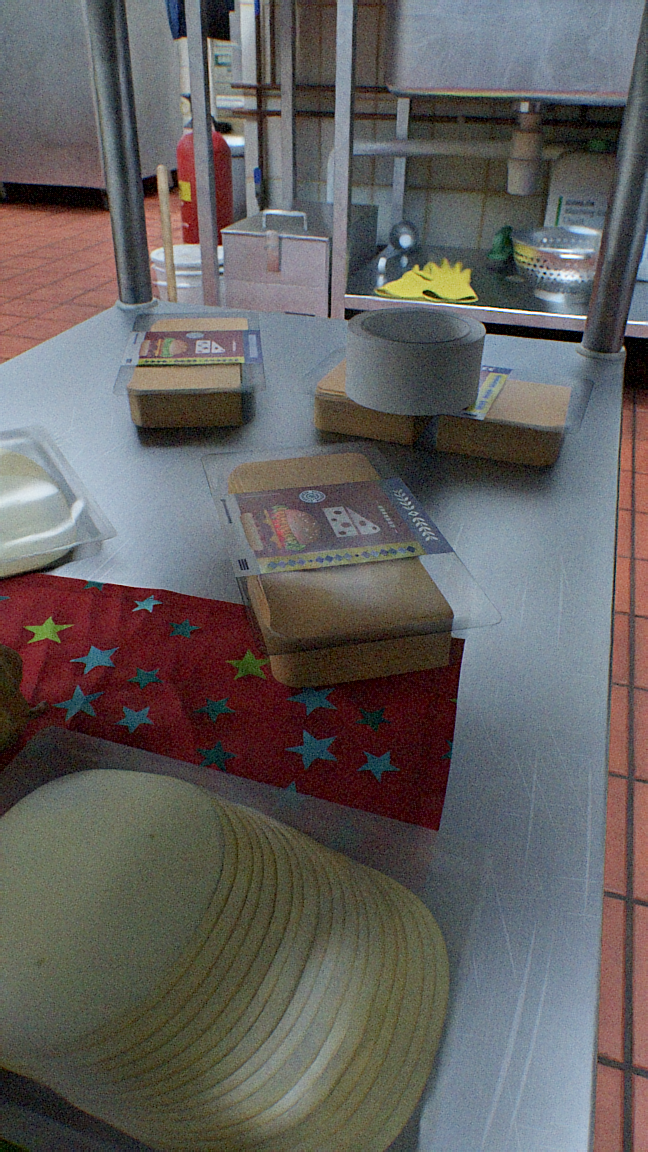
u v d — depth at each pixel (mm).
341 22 1574
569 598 466
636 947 749
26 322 2327
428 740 370
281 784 348
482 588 474
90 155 3495
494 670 413
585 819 335
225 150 2429
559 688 402
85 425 664
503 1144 237
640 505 1454
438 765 358
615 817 874
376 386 594
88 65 3310
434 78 1606
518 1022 266
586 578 484
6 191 3876
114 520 536
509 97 1598
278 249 1858
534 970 281
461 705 391
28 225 3476
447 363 578
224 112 6112
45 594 463
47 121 3477
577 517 545
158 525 531
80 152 3501
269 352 819
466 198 2235
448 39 1566
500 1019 267
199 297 2176
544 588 475
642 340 2242
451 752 364
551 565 495
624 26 1475
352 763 358
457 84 1599
